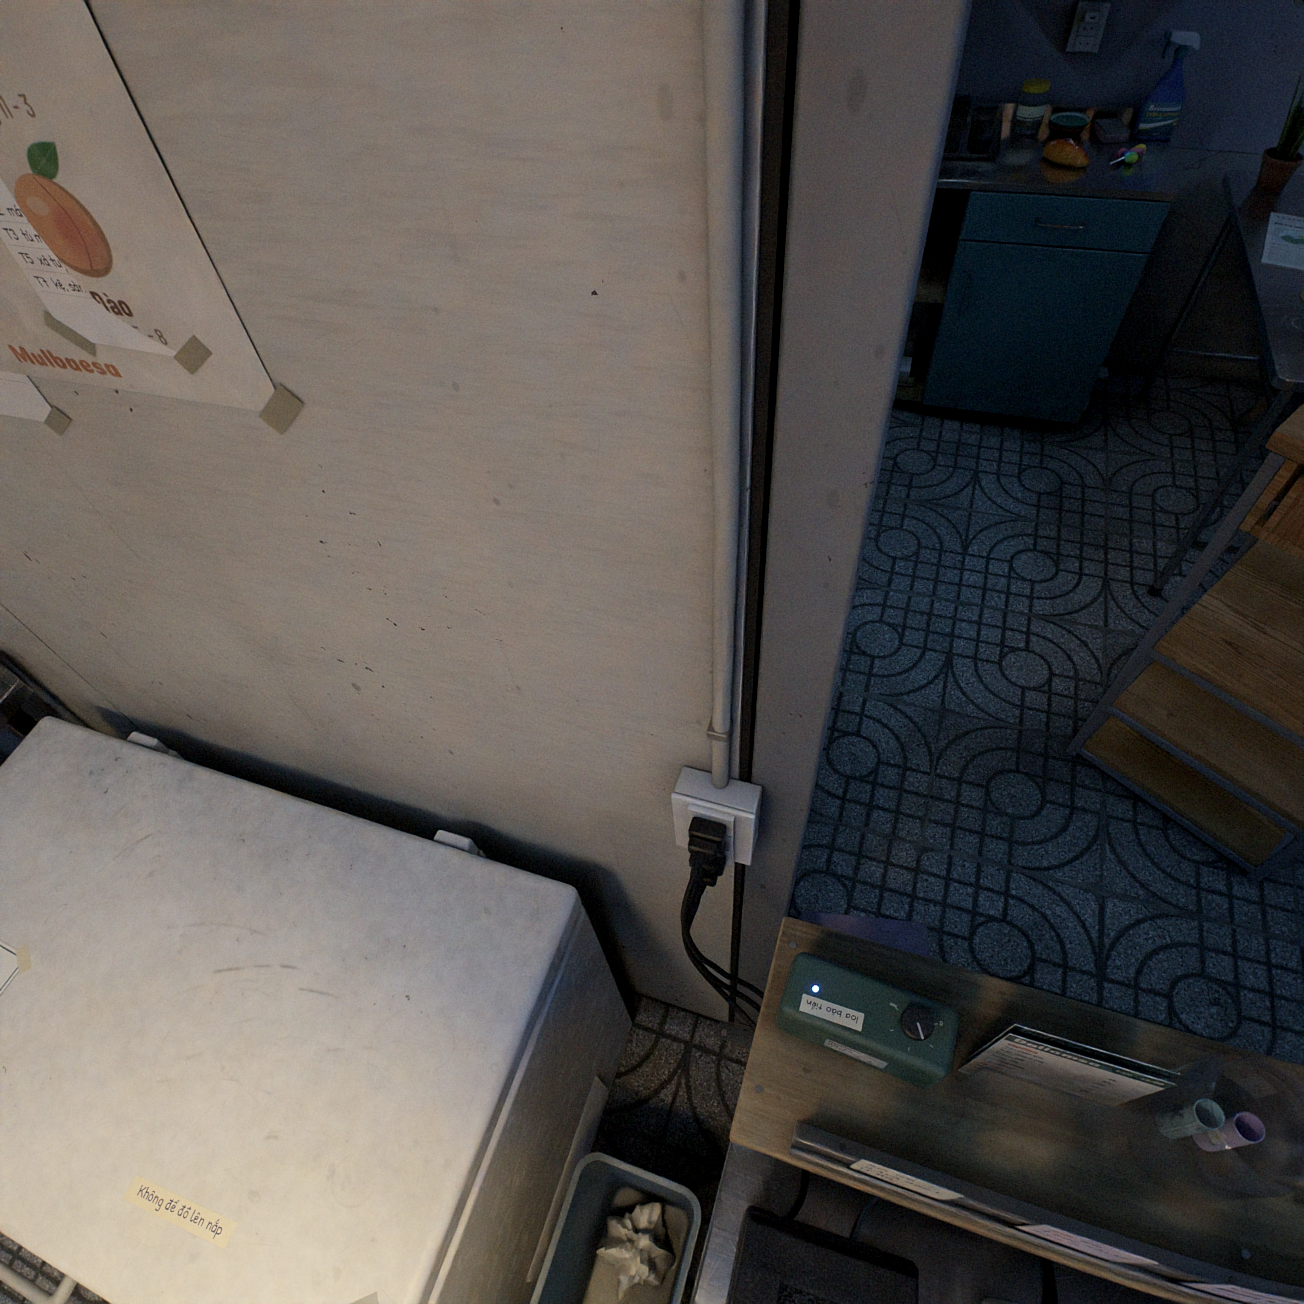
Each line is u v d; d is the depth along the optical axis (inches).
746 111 12.56
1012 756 78.56
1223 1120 22.19
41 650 49.03
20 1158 35.06
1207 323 104.19
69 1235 33.03
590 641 26.55
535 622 26.78
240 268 18.75
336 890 41.39
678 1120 62.84
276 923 40.64
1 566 39.89
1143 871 70.45
